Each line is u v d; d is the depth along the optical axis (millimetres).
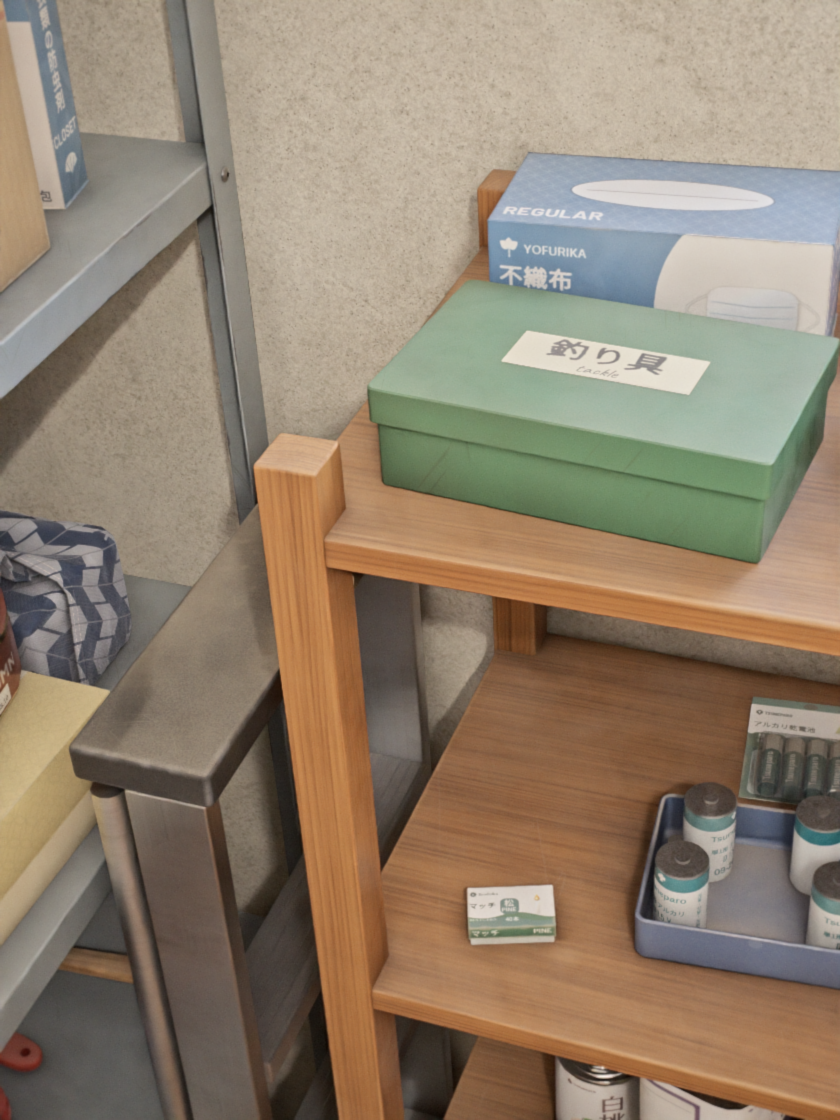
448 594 1499
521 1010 1127
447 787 1304
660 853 1143
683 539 904
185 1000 1244
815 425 954
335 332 1382
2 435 1576
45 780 1179
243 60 1270
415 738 1539
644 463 883
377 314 1358
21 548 1366
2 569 1323
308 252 1347
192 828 1127
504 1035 1125
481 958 1165
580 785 1298
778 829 1222
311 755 1030
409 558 918
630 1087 1413
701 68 1154
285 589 959
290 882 1440
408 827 1271
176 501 1548
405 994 1143
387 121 1258
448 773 1317
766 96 1150
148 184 1178
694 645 1437
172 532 1572
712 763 1311
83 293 1077
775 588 876
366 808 1075
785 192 1034
